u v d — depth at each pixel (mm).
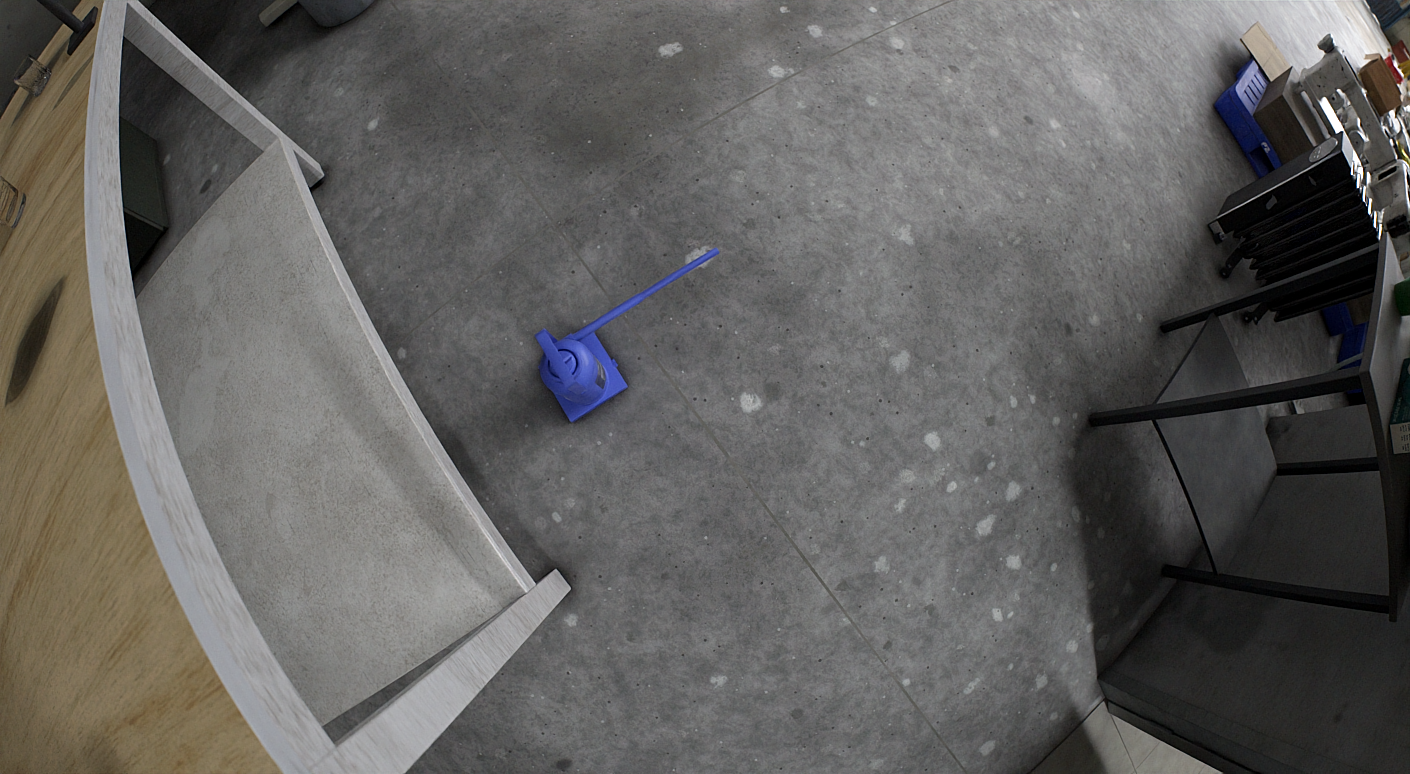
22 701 207
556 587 989
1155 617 1033
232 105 786
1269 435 1076
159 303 914
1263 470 887
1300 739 369
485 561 856
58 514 240
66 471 244
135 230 1049
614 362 1119
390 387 890
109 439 248
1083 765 1000
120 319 304
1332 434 784
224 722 227
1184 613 946
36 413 250
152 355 899
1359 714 262
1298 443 919
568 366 895
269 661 293
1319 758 292
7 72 768
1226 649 730
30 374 254
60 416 250
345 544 856
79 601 231
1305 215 780
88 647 226
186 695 228
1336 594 466
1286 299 994
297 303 910
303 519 860
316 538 856
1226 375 917
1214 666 727
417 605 845
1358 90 617
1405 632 247
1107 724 1014
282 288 914
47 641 223
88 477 244
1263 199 902
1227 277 1148
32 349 257
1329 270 542
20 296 264
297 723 276
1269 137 1081
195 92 684
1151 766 984
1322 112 841
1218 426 902
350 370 894
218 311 909
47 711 210
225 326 905
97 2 323
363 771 298
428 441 892
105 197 319
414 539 859
